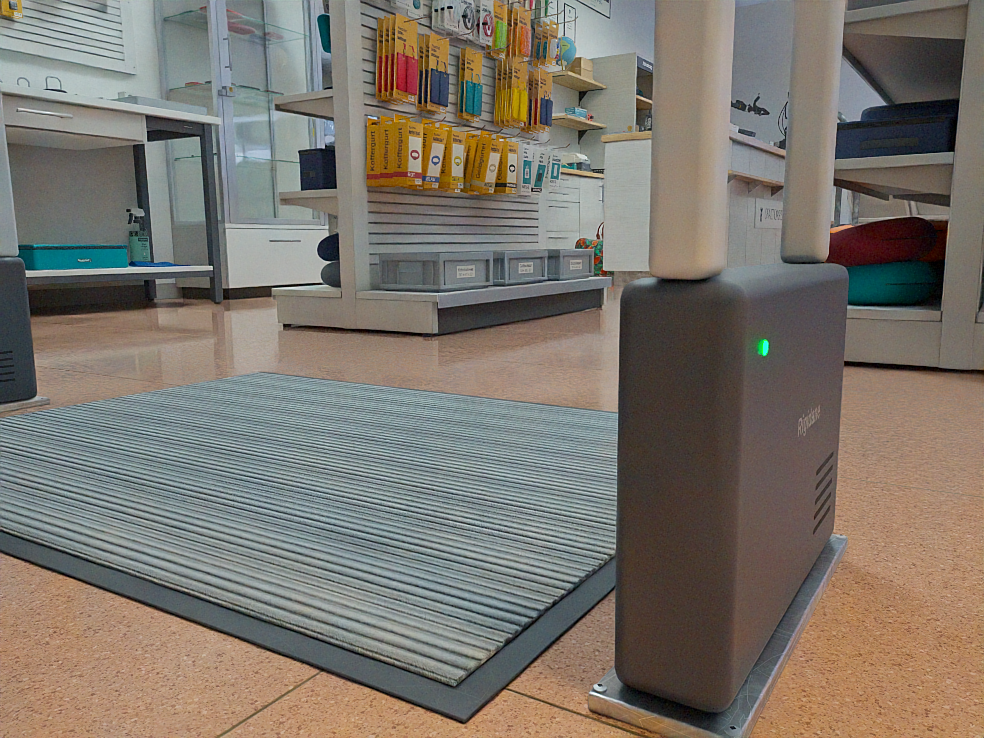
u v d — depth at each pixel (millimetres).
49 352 2126
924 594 643
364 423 1224
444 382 1624
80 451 1075
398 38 2456
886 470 985
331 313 2597
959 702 495
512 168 2946
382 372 1756
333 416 1277
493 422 1230
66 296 3753
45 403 1429
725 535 437
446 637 563
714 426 429
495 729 468
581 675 525
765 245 5745
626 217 4890
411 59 2499
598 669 532
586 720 476
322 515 815
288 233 4322
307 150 2655
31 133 3133
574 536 749
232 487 909
